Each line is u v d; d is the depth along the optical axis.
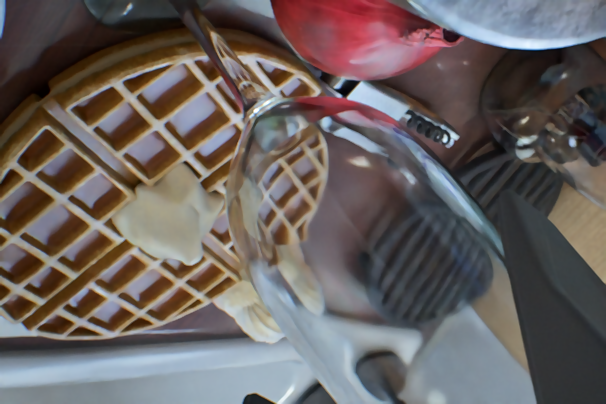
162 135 0.304
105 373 0.402
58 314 0.342
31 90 0.267
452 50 0.421
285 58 0.324
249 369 0.602
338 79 0.355
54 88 0.265
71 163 0.288
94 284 0.337
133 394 0.664
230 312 0.426
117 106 0.278
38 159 0.272
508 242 0.127
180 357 0.440
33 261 0.307
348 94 0.359
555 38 0.118
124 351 0.406
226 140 0.338
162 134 0.303
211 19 0.302
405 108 0.395
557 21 0.115
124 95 0.277
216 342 0.465
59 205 0.298
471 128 0.491
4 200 0.277
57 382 0.379
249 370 0.602
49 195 0.289
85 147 0.286
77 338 0.354
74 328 0.347
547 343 0.106
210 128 0.323
